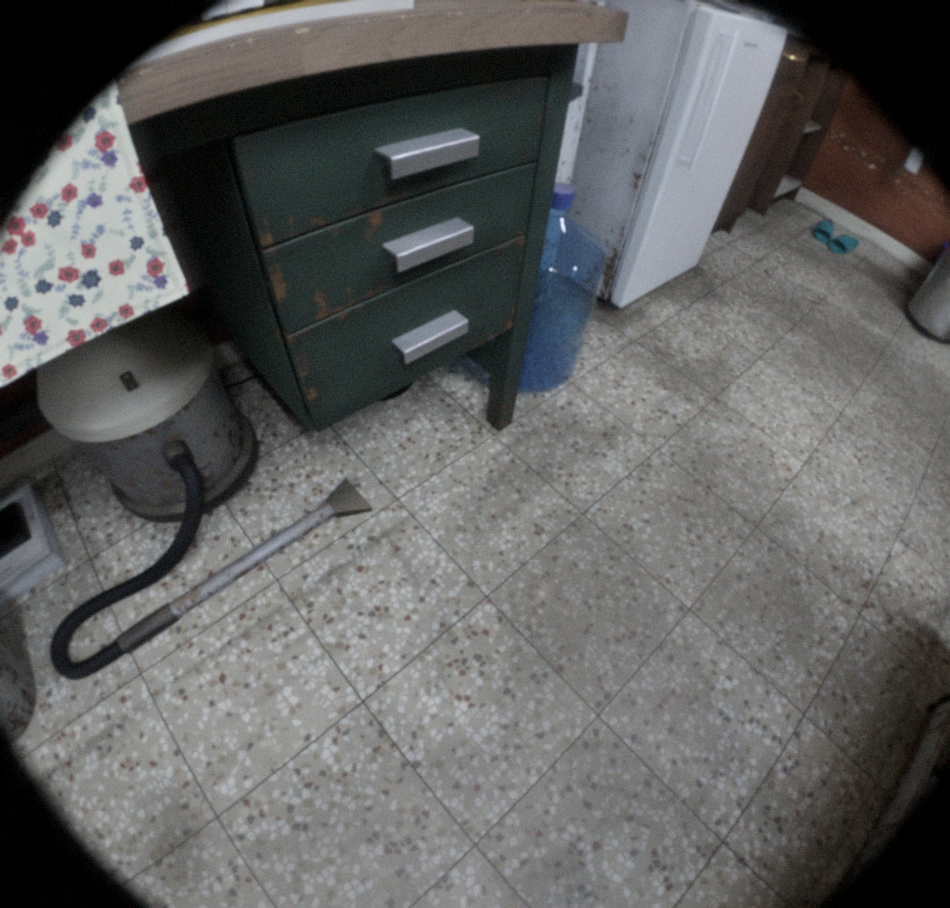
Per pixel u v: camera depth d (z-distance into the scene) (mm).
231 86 324
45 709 740
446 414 1217
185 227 699
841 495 1168
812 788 774
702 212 1409
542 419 1232
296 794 726
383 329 694
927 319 1644
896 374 1497
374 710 813
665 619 948
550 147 672
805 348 1517
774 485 1168
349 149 477
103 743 728
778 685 883
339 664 852
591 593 969
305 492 1053
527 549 1015
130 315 383
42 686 762
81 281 336
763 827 736
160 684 798
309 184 474
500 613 931
